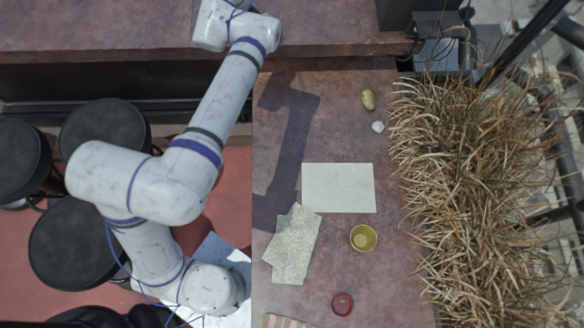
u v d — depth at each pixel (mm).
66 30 1527
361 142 1592
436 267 1468
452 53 2065
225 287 1215
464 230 1396
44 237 1538
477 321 1229
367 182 1529
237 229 2337
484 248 1294
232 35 1090
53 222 1561
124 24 1538
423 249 1435
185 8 1569
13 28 1530
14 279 2230
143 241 958
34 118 2408
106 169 765
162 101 2434
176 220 772
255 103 1658
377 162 1560
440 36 1352
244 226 2344
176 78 2205
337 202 1499
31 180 1659
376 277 1398
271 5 1575
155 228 957
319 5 1576
